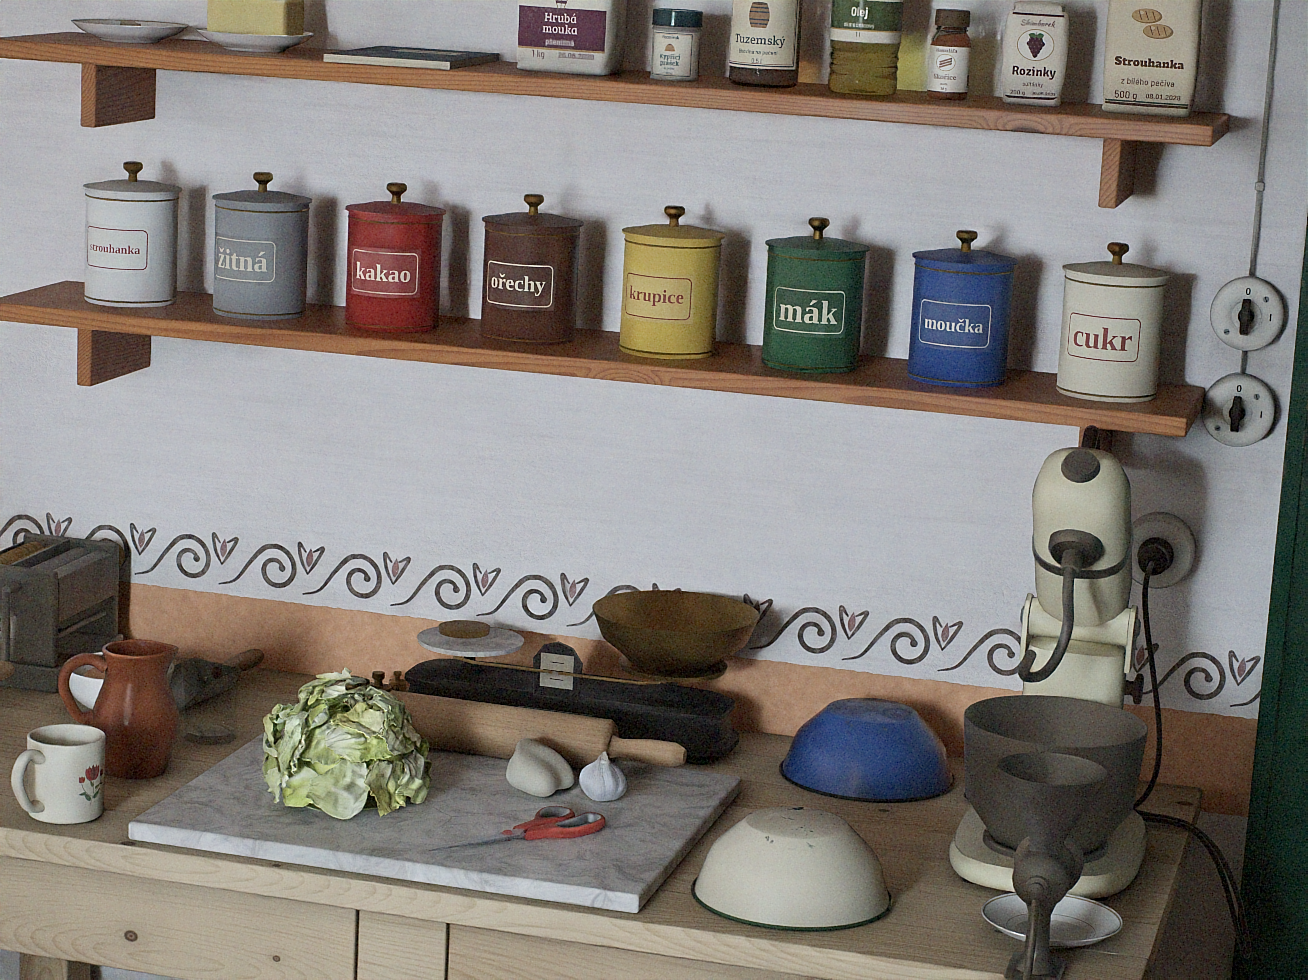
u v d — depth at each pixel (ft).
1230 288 10.690
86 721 10.557
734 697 11.611
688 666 11.033
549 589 11.736
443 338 11.050
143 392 12.047
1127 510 9.968
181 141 11.794
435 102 11.479
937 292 10.540
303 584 12.019
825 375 10.678
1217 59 10.656
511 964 9.722
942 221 11.037
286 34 11.119
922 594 11.331
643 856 9.841
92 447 12.157
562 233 10.942
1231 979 11.199
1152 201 10.815
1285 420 10.837
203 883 9.805
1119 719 10.178
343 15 11.511
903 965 9.200
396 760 10.206
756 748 11.373
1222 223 10.763
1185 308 10.857
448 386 11.688
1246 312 10.588
